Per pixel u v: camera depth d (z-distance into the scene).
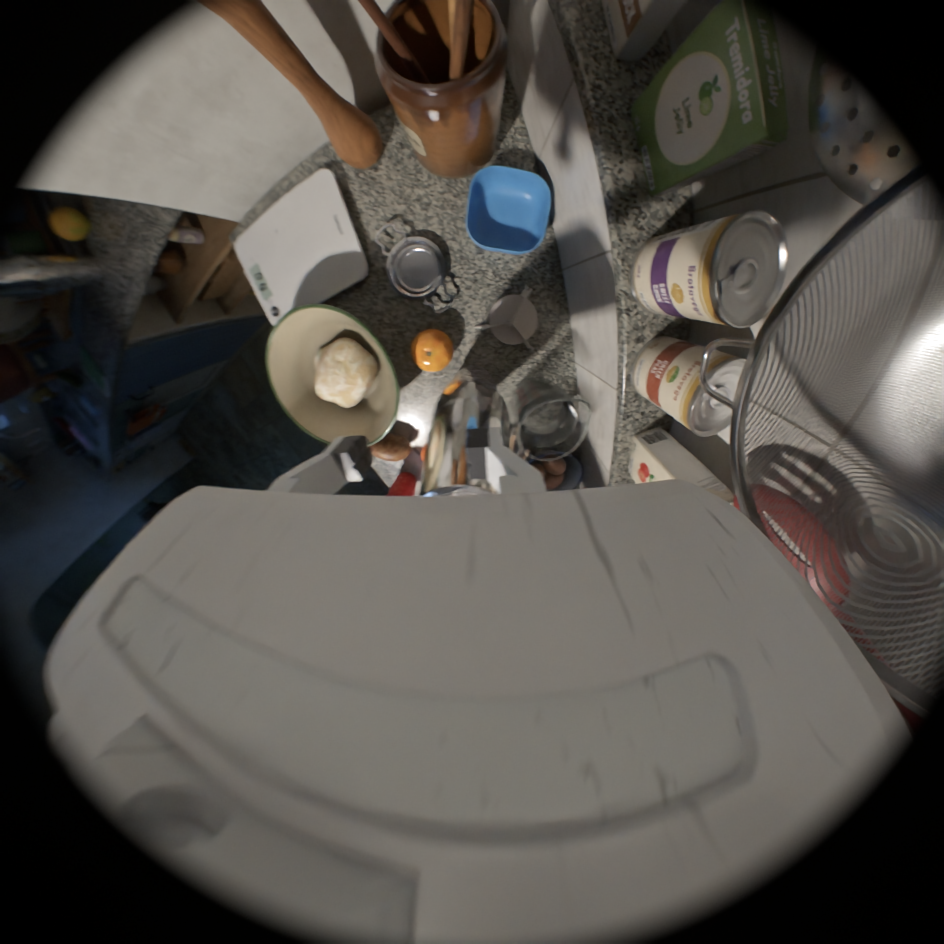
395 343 0.317
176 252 0.275
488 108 0.087
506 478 0.062
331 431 0.340
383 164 0.163
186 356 0.596
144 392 0.521
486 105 0.083
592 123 0.070
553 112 0.093
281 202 0.162
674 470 0.170
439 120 0.090
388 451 0.387
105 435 0.437
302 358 0.287
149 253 0.153
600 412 0.288
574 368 0.337
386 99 0.112
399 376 0.351
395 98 0.071
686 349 0.126
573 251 0.197
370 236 0.219
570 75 0.056
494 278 0.260
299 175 0.154
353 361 0.282
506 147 0.154
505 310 0.247
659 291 0.112
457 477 0.123
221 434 1.519
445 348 0.283
